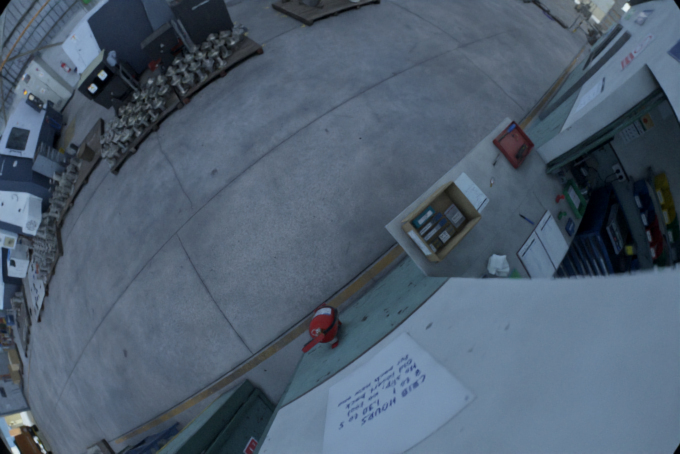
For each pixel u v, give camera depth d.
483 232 1.027
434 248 0.995
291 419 0.529
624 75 0.323
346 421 0.382
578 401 0.097
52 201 1.773
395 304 0.975
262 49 2.423
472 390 0.250
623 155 0.840
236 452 0.911
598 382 0.090
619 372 0.072
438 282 0.807
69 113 2.606
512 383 0.202
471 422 0.195
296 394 0.716
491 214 1.045
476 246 1.014
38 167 1.498
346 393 0.510
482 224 1.035
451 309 0.546
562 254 0.982
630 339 0.082
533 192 1.074
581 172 1.042
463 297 0.550
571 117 0.852
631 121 0.370
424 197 1.059
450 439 0.191
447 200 1.053
